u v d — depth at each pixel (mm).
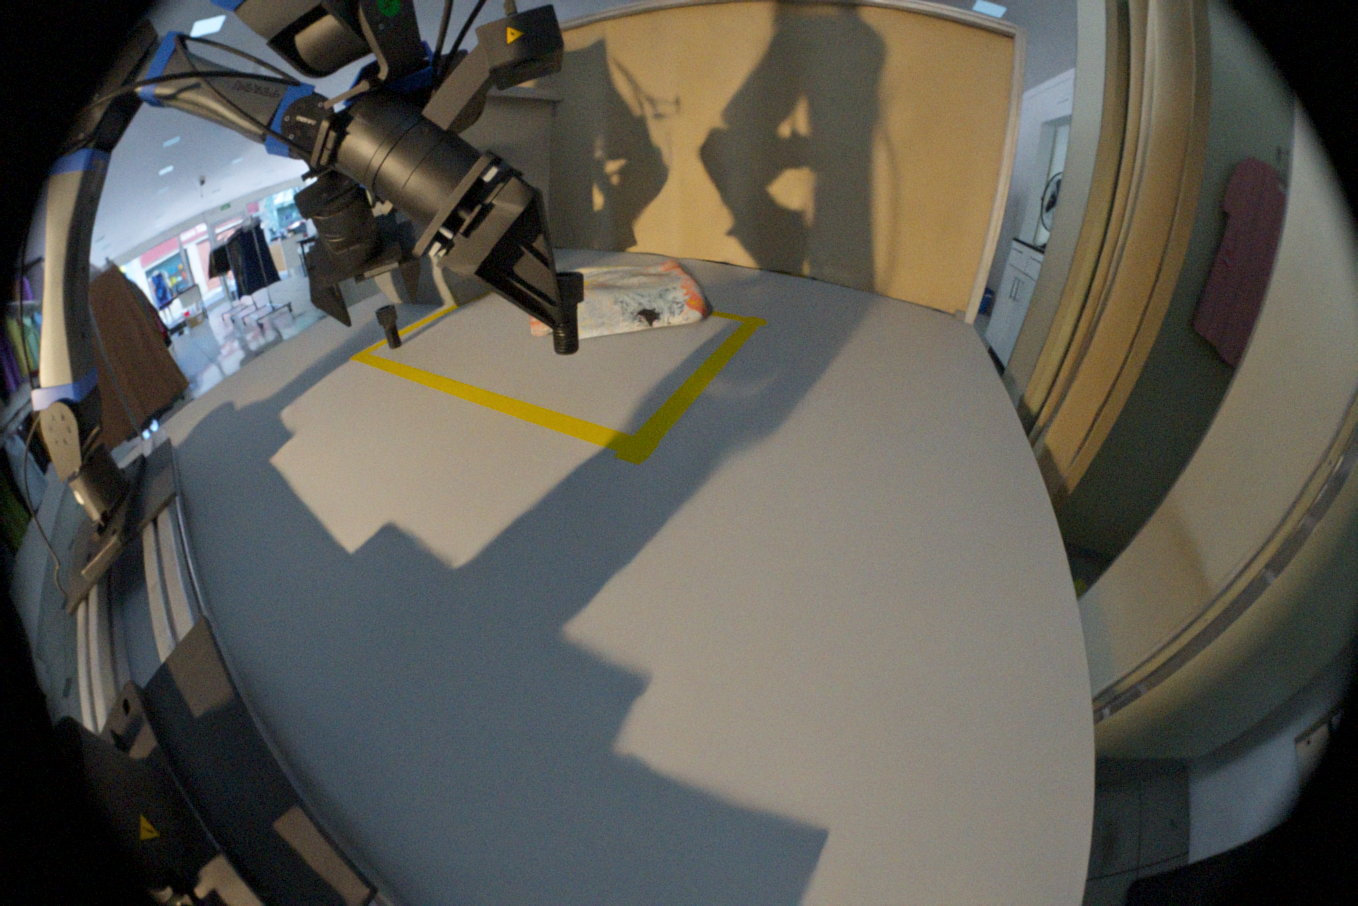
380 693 152
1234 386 203
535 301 257
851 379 429
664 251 868
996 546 246
